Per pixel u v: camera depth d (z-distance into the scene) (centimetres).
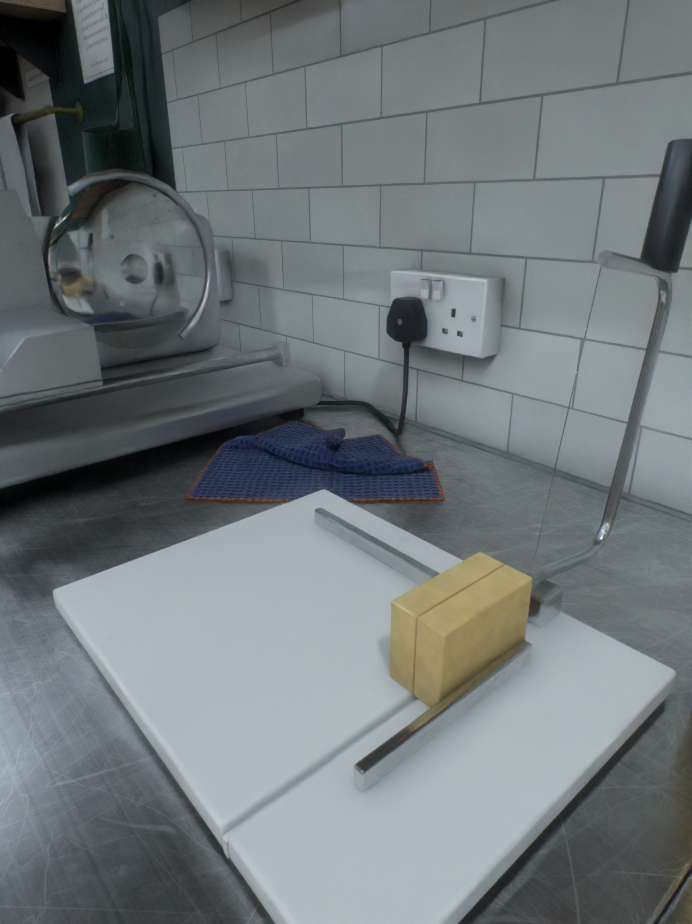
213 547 50.8
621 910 26.7
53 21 143.5
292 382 83.2
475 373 74.6
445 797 29.4
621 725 33.3
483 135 65.4
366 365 89.4
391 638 35.6
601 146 56.6
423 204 73.9
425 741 32.1
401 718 33.9
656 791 32.0
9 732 36.2
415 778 30.4
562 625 41.0
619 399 61.6
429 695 34.2
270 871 26.3
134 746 35.1
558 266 62.8
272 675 37.1
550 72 58.3
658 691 35.7
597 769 32.1
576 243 60.8
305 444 71.2
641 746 34.6
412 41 69.1
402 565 46.4
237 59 93.6
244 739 32.7
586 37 55.1
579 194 59.3
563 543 54.9
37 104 165.1
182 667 37.8
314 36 80.3
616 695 35.2
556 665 37.6
